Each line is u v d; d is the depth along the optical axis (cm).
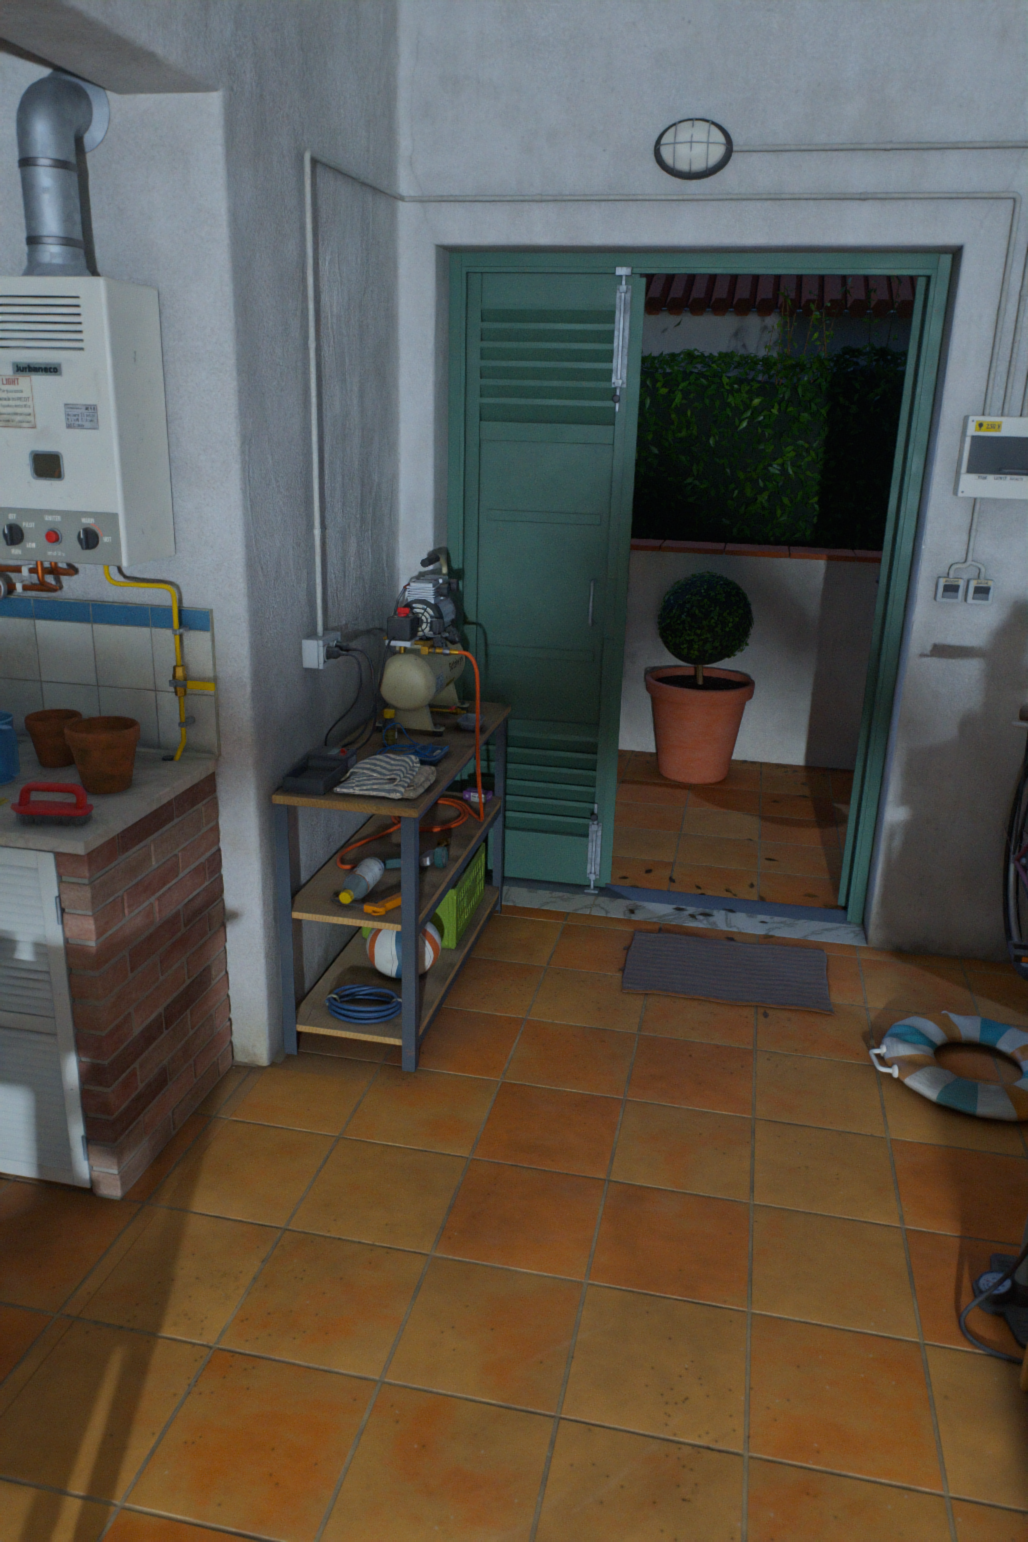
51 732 252.5
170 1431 190.1
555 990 337.3
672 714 516.4
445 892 310.2
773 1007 331.2
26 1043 236.4
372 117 304.5
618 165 316.8
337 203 286.8
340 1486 181.5
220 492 249.6
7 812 229.3
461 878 342.9
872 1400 200.0
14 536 238.1
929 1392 202.3
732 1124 276.4
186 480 250.6
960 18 289.9
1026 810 307.7
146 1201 244.3
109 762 238.4
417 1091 285.9
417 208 331.5
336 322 293.8
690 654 508.4
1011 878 341.5
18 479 235.6
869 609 530.9
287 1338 209.6
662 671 543.3
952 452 320.9
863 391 577.8
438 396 352.1
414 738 326.5
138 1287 220.5
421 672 319.2
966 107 295.6
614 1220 242.5
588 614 379.9
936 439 322.3
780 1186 254.7
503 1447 189.0
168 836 249.2
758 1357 208.5
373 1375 202.2
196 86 220.7
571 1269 228.4
